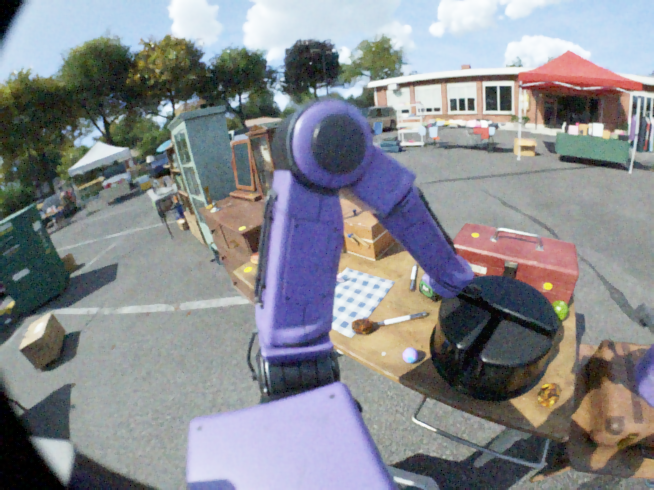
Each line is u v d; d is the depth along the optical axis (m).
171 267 2.280
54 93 8.609
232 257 1.394
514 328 0.407
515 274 0.591
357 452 0.129
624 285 1.341
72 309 1.390
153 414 0.762
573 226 2.291
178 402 0.882
